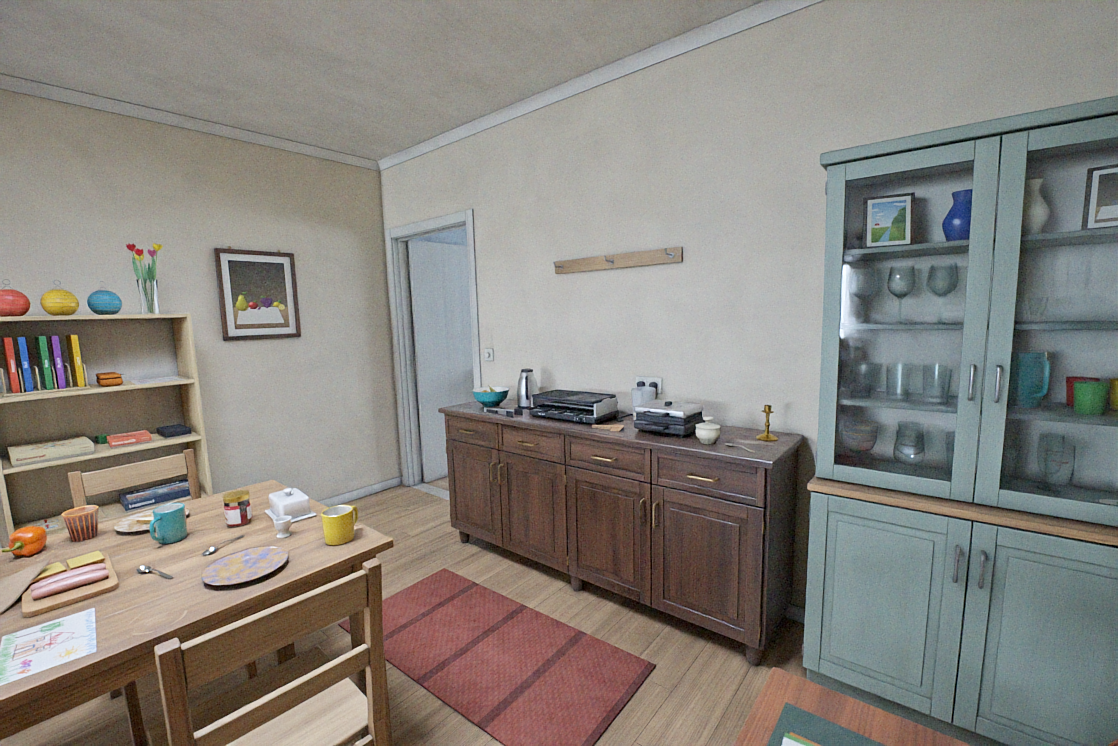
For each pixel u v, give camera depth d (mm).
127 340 2658
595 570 2286
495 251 3087
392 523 3317
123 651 948
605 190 2525
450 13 1930
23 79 2262
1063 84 1446
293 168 3299
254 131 3049
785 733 707
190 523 1560
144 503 2537
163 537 1404
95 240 2545
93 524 1460
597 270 2614
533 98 2703
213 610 1078
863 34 1752
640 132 2361
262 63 2248
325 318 3533
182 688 781
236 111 2749
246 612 1177
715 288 2217
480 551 2886
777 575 1899
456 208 3276
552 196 2749
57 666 901
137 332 2690
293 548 1373
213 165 2939
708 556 1903
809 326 1986
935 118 1652
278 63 2255
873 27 1730
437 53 2224
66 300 2274
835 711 748
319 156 3420
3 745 1573
